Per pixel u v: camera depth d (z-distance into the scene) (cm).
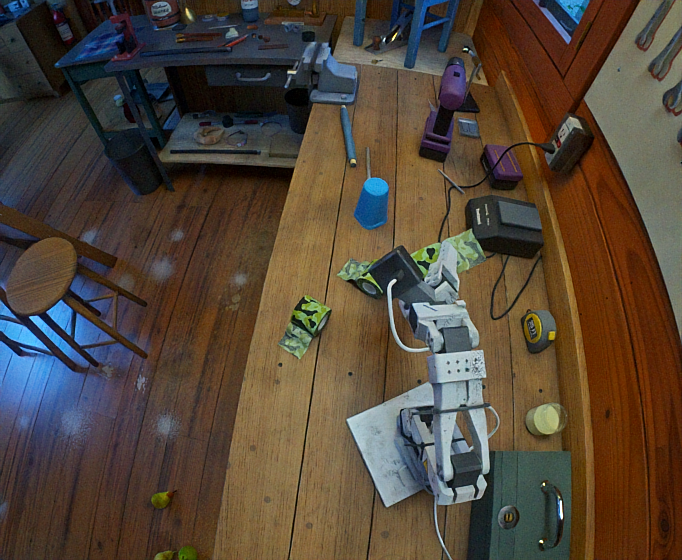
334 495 51.1
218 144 175.0
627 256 47.0
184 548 110.1
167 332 154.8
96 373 143.8
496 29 105.0
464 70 70.1
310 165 81.3
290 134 179.4
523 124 84.1
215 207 187.6
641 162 40.2
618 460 42.0
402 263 34.9
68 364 138.4
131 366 146.6
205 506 123.1
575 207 62.7
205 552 114.8
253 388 58.2
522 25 80.6
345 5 129.2
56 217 183.2
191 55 114.5
